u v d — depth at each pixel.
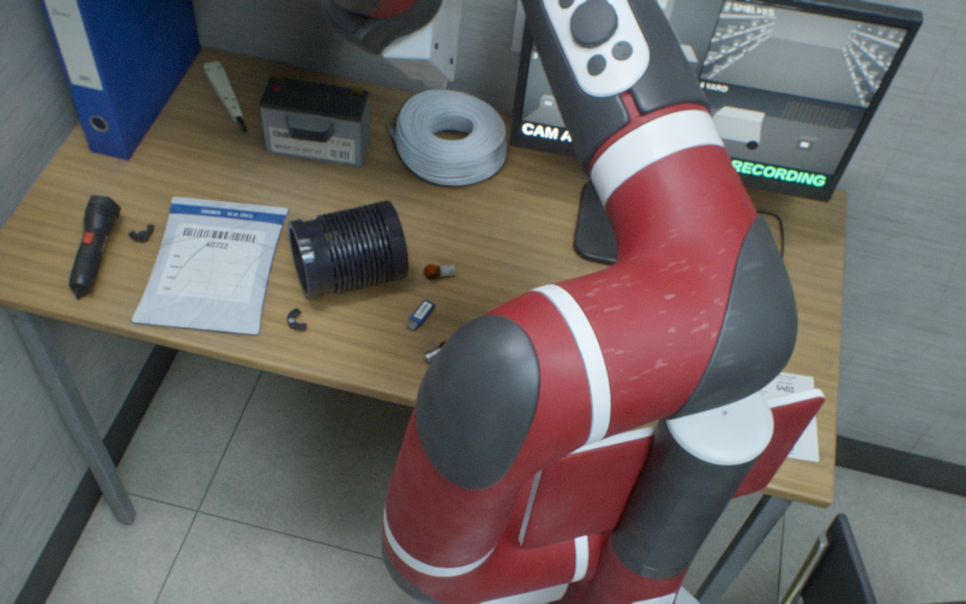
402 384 1.266
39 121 1.438
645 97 0.610
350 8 0.776
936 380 1.846
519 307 0.568
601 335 0.555
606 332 0.556
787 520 2.061
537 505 0.803
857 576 1.101
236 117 1.496
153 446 2.040
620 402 0.567
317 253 1.252
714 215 0.596
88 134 1.419
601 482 0.792
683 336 0.568
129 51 1.369
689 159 0.605
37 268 1.324
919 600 1.983
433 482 0.658
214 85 1.529
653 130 0.610
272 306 1.319
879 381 1.887
